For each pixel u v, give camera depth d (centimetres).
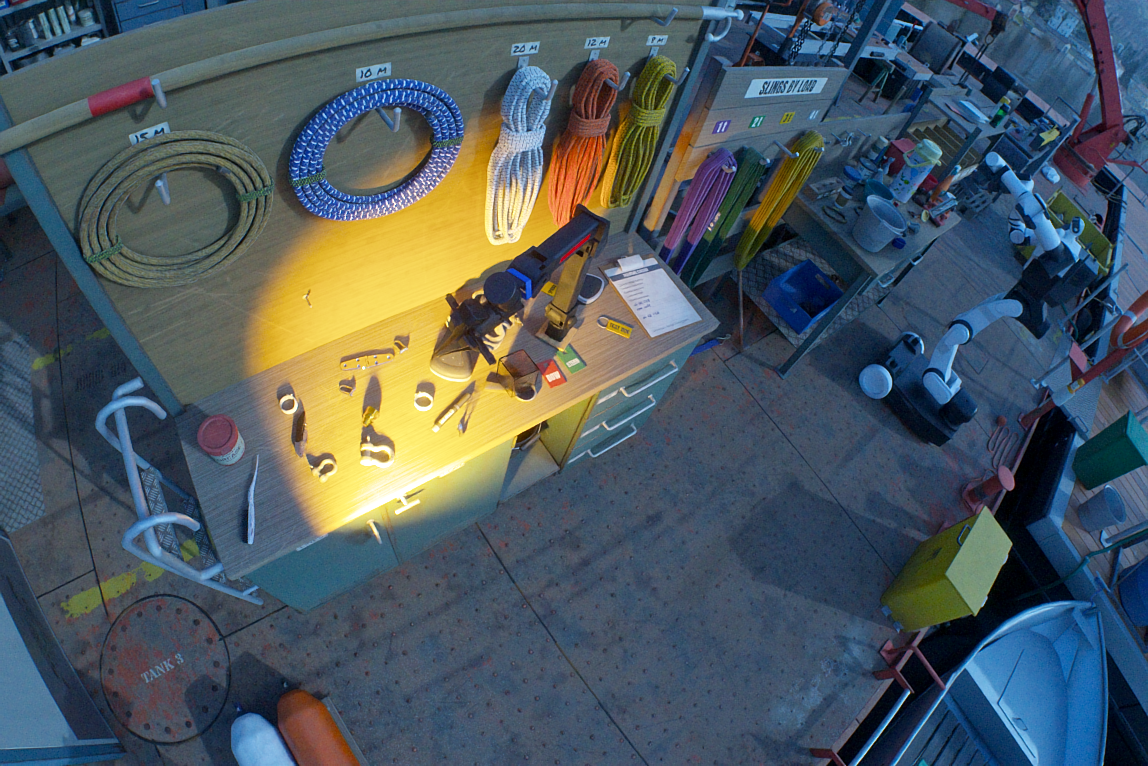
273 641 160.6
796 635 203.6
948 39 778.2
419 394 136.5
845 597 217.3
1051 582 289.4
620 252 183.6
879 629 211.3
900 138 284.0
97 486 168.3
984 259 432.0
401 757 150.6
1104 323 461.0
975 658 238.5
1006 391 329.2
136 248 80.4
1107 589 245.6
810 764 173.0
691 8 111.9
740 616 204.2
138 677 137.6
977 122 260.4
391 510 136.2
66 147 58.1
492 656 177.4
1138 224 857.8
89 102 53.2
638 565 208.3
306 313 125.9
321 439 124.9
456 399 139.6
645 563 209.3
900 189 249.7
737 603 207.2
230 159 77.4
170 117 67.9
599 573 203.3
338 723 149.7
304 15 70.0
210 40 63.0
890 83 596.2
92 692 128.8
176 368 108.6
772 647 199.0
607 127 129.0
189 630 152.7
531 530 207.1
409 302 149.3
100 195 64.4
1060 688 234.7
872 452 266.5
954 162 261.9
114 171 65.4
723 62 138.5
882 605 218.3
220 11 60.5
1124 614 238.9
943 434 265.0
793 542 227.7
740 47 563.6
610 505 220.0
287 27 69.9
